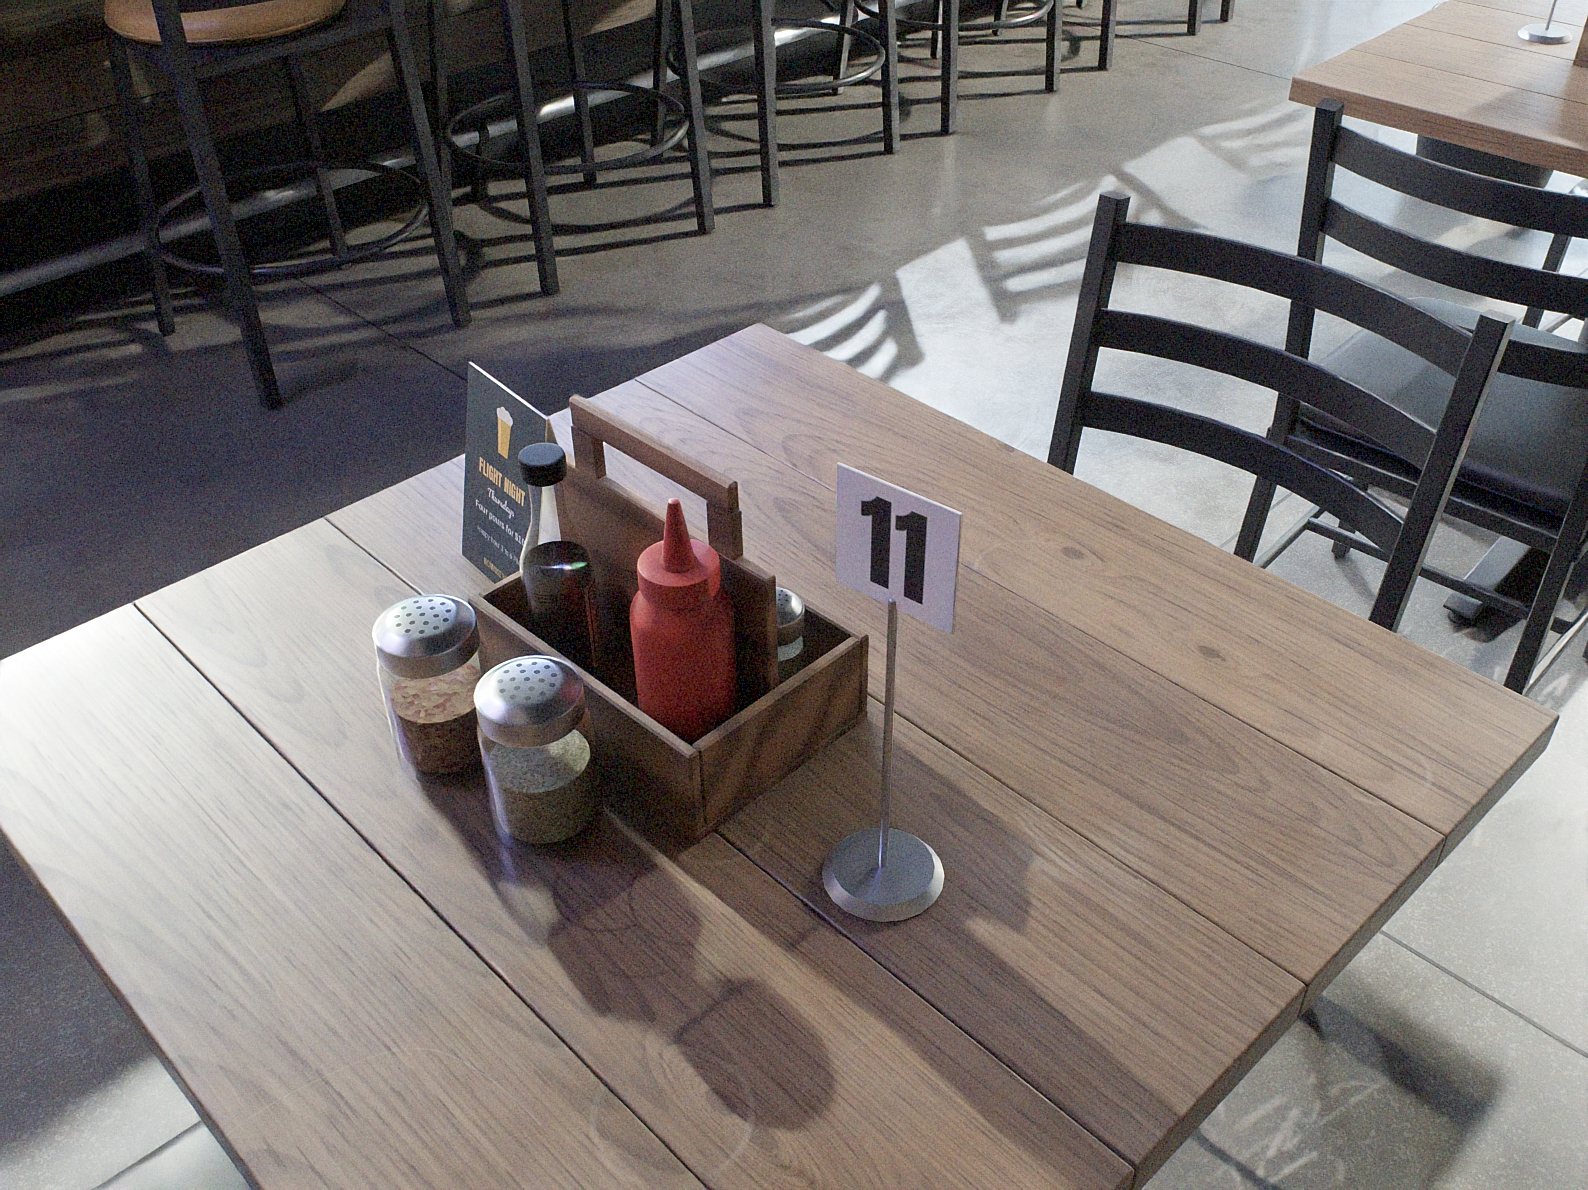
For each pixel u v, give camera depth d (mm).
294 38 2508
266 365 2681
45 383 2813
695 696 833
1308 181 1623
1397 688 965
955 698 961
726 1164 701
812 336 2937
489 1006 774
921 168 3617
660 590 796
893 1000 775
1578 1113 1558
